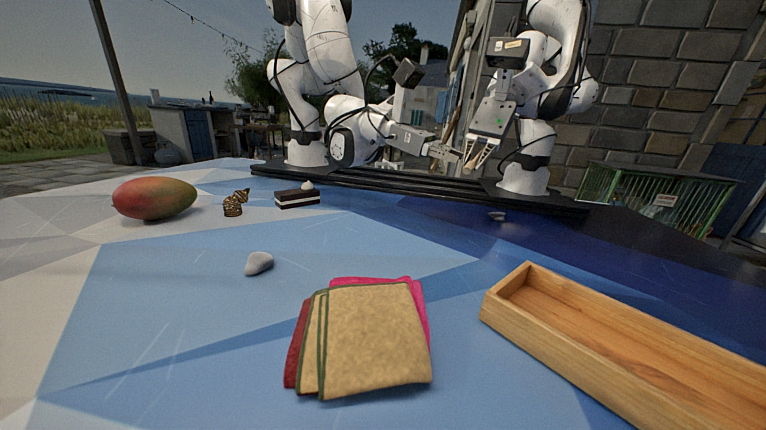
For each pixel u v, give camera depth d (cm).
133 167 363.0
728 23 200.5
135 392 23.4
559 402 25.9
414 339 27.9
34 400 22.0
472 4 431.5
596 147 251.3
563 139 253.5
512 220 75.7
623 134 242.4
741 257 246.8
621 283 48.1
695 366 29.4
